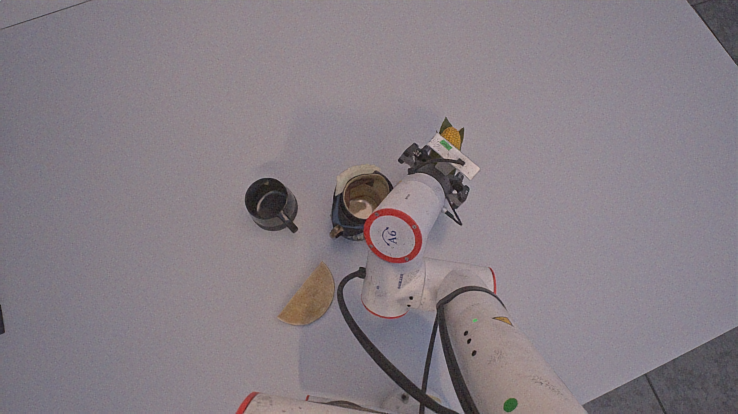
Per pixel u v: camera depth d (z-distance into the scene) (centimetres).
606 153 84.7
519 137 85.7
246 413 17.7
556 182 82.7
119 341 73.4
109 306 75.2
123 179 82.7
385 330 74.2
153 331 74.0
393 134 85.8
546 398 25.9
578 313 75.1
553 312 75.1
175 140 85.3
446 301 46.3
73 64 90.8
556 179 82.9
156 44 92.4
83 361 72.4
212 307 75.3
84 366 72.1
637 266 77.7
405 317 74.9
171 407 70.2
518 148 84.9
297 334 73.9
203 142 85.1
